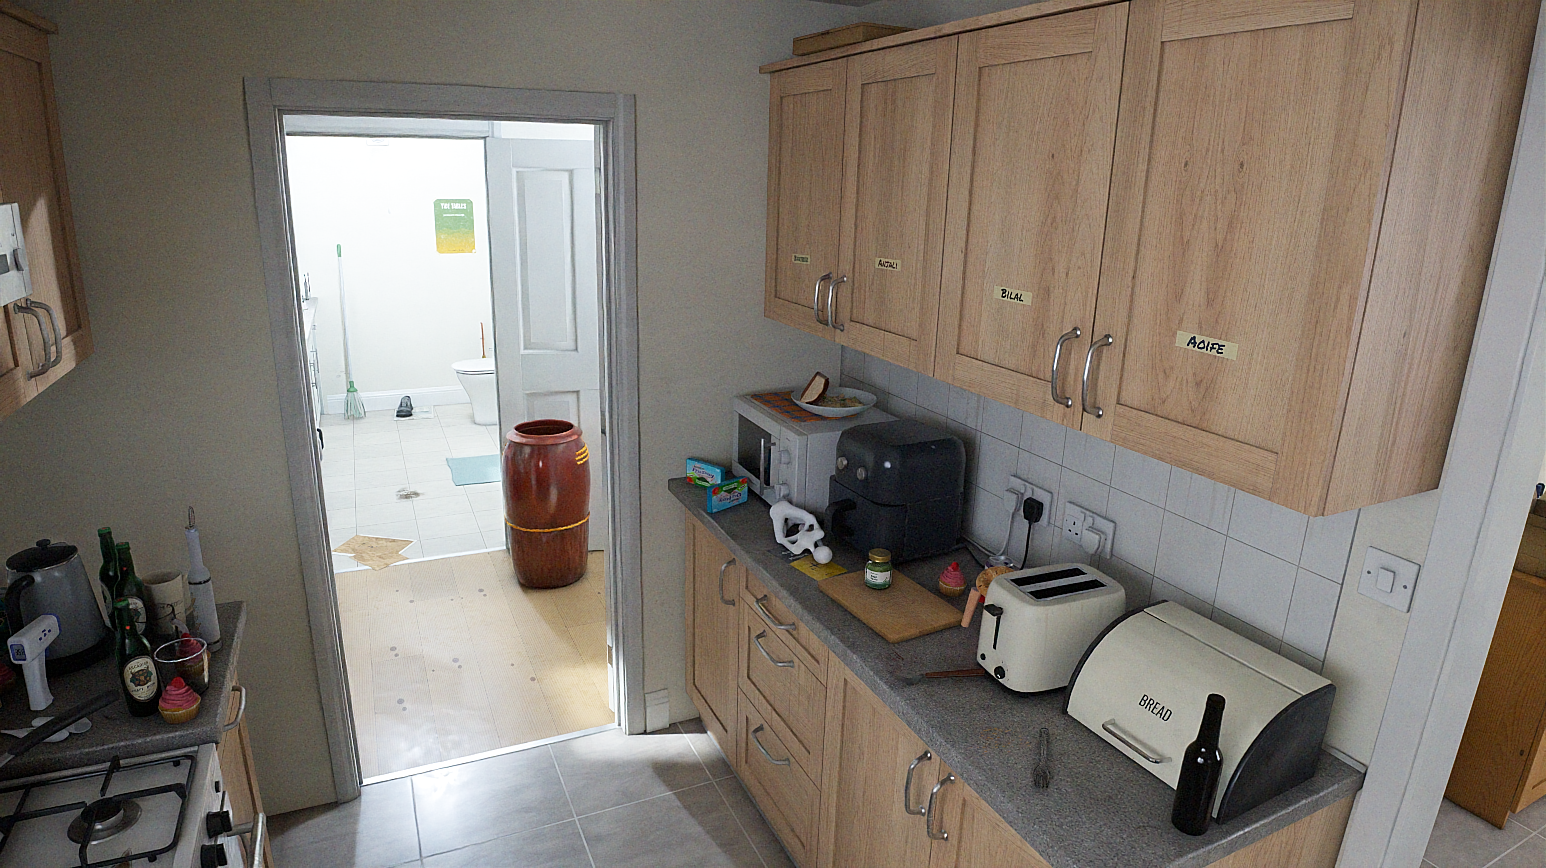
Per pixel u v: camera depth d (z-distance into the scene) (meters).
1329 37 1.081
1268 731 1.289
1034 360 1.647
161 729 1.447
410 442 6.033
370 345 6.691
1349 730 1.453
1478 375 1.215
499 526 4.654
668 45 2.421
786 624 2.103
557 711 3.066
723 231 2.636
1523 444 1.211
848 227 2.201
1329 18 1.070
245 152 2.055
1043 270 1.602
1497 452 1.202
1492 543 1.247
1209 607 1.690
